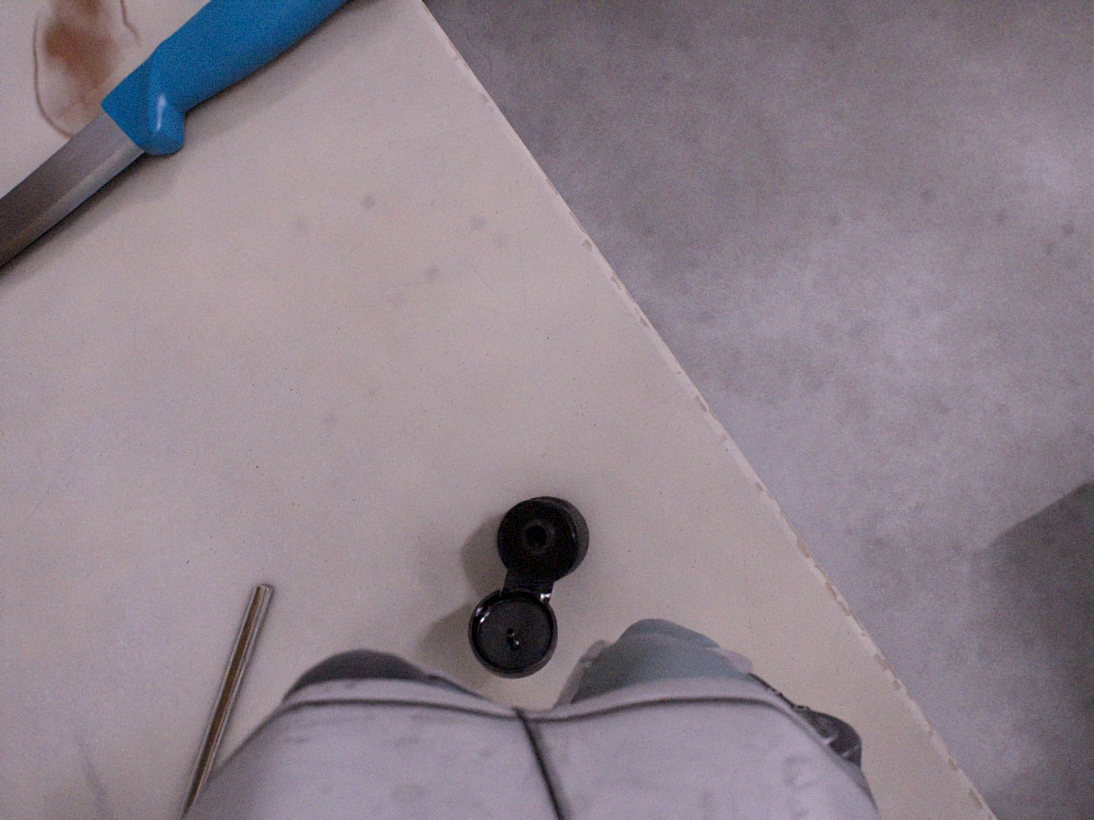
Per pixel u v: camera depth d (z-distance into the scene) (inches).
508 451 11.84
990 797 39.92
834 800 2.90
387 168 12.58
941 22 43.18
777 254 44.09
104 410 13.32
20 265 13.89
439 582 11.91
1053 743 39.52
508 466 11.83
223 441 12.82
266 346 12.78
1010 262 41.59
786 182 44.27
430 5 49.50
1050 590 40.07
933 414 41.84
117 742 12.82
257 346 12.82
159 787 12.61
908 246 42.70
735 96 45.20
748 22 45.35
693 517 11.23
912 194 42.85
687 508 11.25
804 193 44.03
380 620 12.06
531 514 10.94
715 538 11.15
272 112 13.08
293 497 12.50
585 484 11.57
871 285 42.95
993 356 41.44
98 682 12.97
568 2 47.66
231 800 2.88
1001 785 39.86
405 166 12.52
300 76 13.02
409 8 12.71
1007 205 41.82
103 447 13.27
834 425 42.82
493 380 11.97
